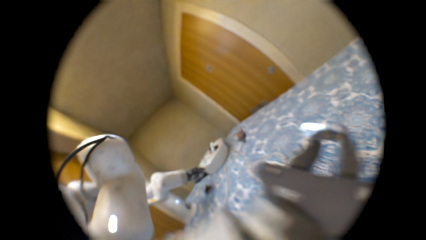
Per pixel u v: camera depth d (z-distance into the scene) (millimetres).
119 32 305
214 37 529
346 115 83
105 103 604
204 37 560
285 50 367
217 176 490
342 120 91
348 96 82
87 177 238
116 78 588
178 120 1733
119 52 444
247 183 259
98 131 596
